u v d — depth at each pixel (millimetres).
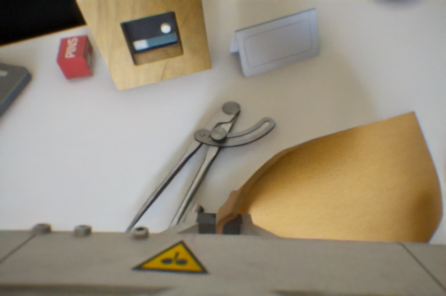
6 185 389
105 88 462
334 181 224
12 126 438
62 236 132
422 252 131
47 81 479
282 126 401
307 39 450
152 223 348
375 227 244
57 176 390
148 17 411
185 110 428
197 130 393
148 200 349
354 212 235
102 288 104
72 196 374
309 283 108
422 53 446
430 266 122
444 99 402
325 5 519
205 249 126
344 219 230
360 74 436
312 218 217
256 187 188
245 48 436
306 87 432
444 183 345
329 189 222
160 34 431
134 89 457
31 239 130
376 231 244
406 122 291
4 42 578
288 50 450
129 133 416
